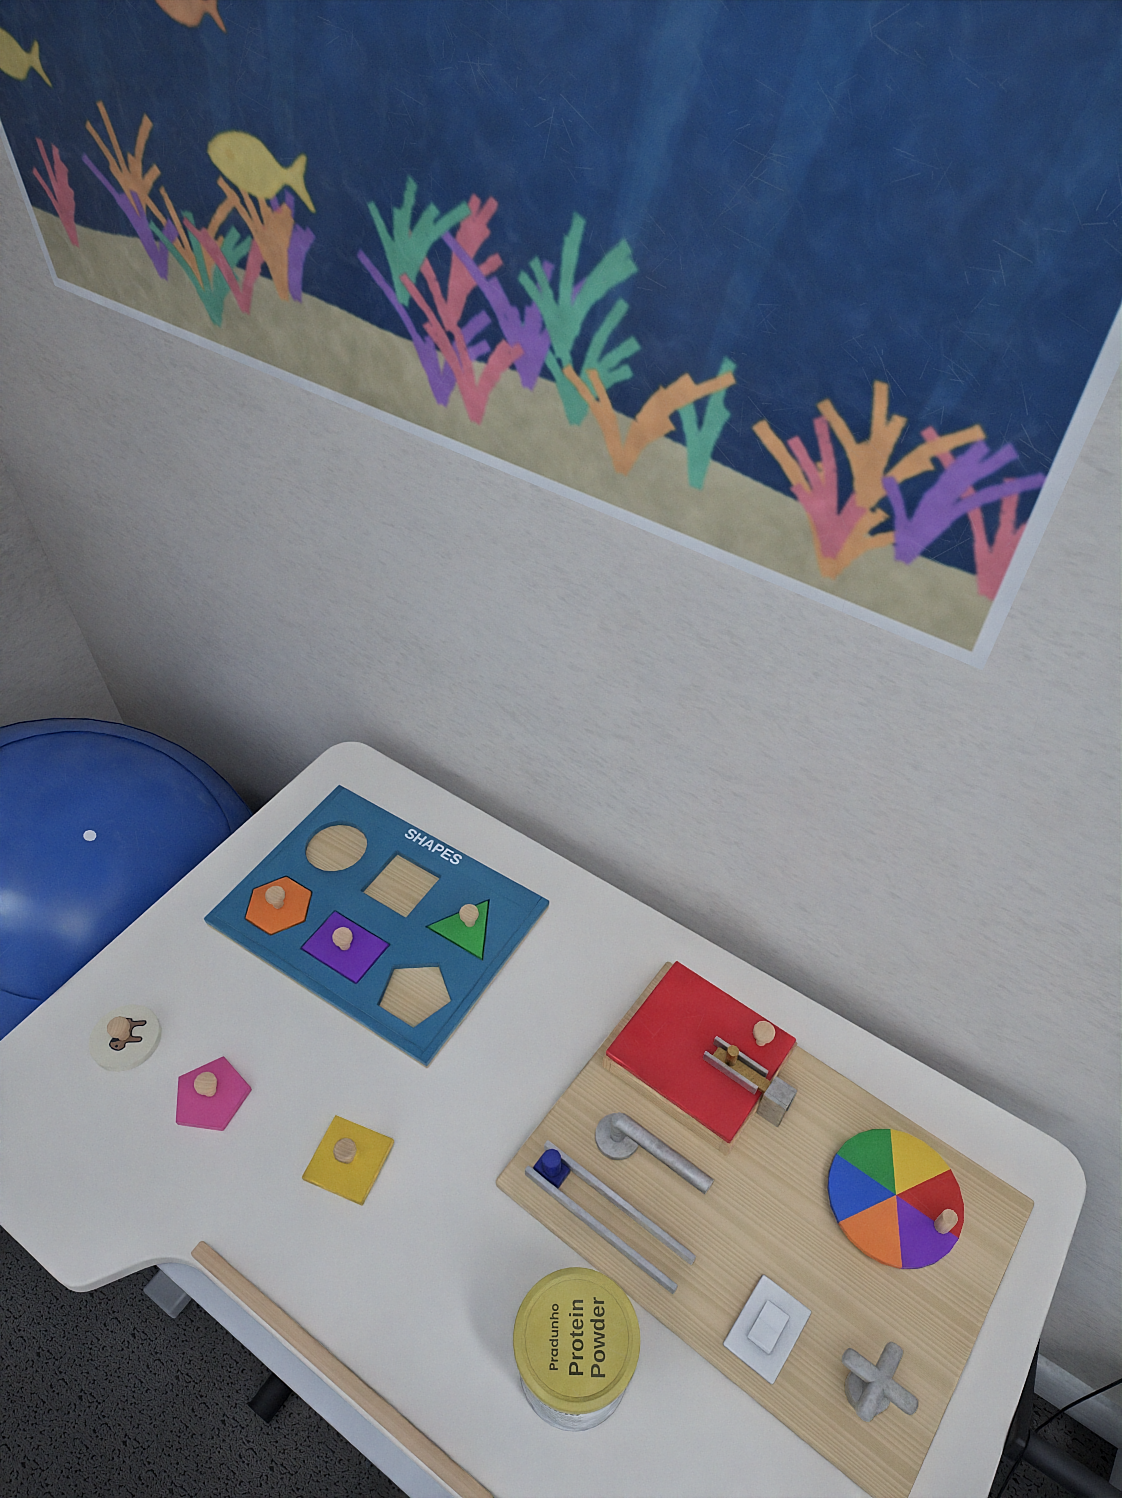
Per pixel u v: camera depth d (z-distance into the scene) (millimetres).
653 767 1093
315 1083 1052
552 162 715
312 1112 1032
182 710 1787
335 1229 958
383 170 803
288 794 1303
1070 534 668
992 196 571
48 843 1319
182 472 1276
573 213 730
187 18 821
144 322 1120
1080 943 892
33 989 1278
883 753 886
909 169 587
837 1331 889
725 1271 920
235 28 800
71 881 1311
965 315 619
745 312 701
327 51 764
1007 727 793
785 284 673
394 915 1168
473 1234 957
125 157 969
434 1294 923
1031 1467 1418
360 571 1183
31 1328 1516
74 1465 1406
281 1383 1441
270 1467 1408
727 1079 1005
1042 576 698
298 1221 963
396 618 1202
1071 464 639
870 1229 929
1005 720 790
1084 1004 938
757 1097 994
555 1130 1003
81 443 1383
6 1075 1053
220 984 1125
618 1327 800
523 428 890
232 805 1568
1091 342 589
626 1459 843
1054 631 718
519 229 765
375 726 1404
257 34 792
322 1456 1417
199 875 1220
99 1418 1443
